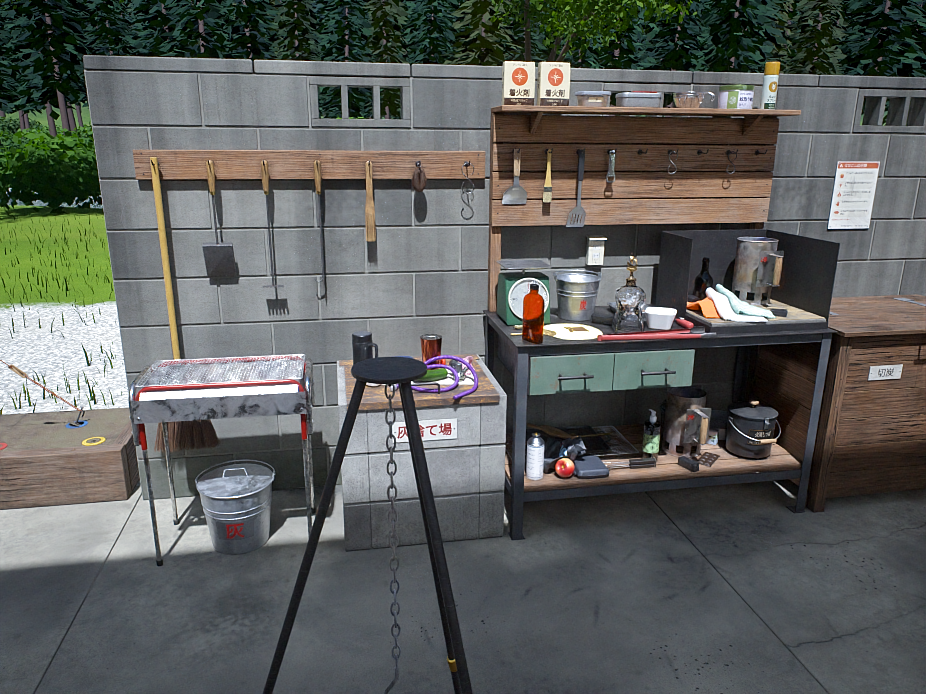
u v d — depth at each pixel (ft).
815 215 10.551
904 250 11.001
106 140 8.532
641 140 9.485
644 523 9.365
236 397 7.877
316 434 10.073
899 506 9.850
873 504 9.901
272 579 8.110
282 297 9.444
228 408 7.900
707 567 8.391
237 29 162.628
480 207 9.593
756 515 9.586
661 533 9.125
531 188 9.394
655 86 9.569
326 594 7.844
